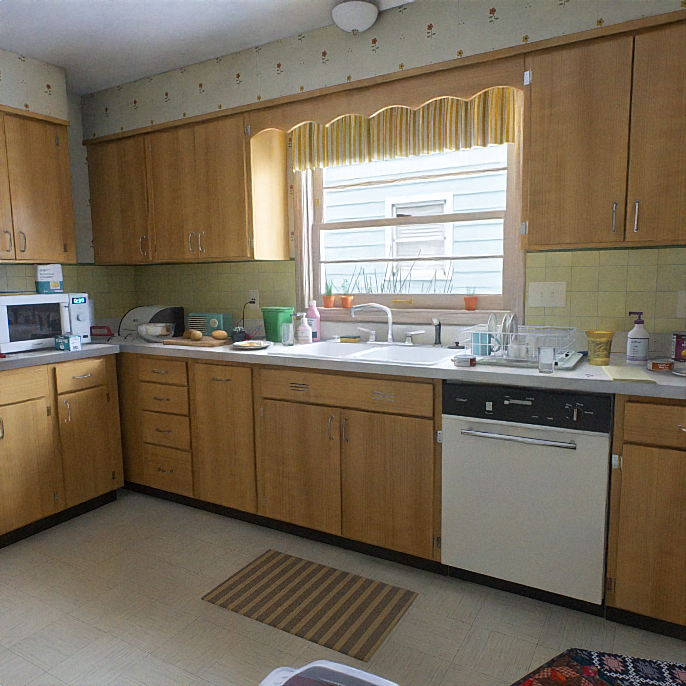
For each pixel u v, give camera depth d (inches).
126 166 129.59
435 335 105.39
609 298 93.19
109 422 119.55
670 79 74.29
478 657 72.29
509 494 80.54
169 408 115.64
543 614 81.14
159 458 119.06
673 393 68.30
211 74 113.91
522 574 80.94
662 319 89.61
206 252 120.02
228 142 113.49
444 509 86.06
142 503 123.55
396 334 113.16
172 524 112.79
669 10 73.59
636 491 72.24
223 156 114.58
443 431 84.64
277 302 128.52
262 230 116.34
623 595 74.53
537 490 78.41
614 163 78.79
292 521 102.31
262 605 84.10
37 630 79.30
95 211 138.25
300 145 116.69
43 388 105.46
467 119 98.80
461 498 84.41
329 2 90.83
